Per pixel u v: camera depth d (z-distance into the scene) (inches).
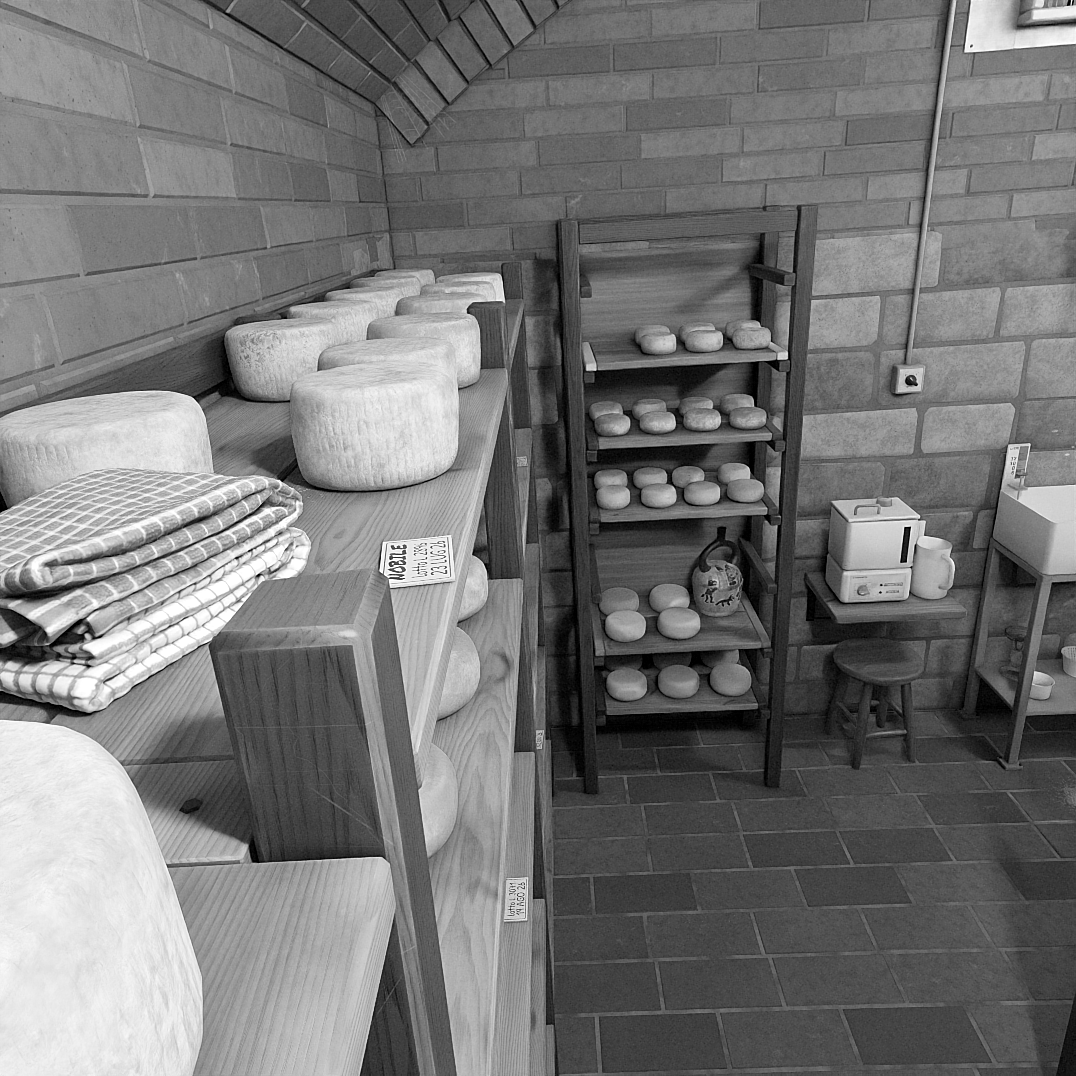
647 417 90.27
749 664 109.87
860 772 107.64
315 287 63.82
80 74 32.84
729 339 93.59
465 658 37.93
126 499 18.88
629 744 115.67
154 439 23.64
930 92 89.75
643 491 93.79
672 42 87.90
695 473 98.41
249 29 52.62
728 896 89.85
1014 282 97.25
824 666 116.75
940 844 95.36
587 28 87.41
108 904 7.09
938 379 101.38
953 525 108.56
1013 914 86.03
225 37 48.46
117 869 7.31
